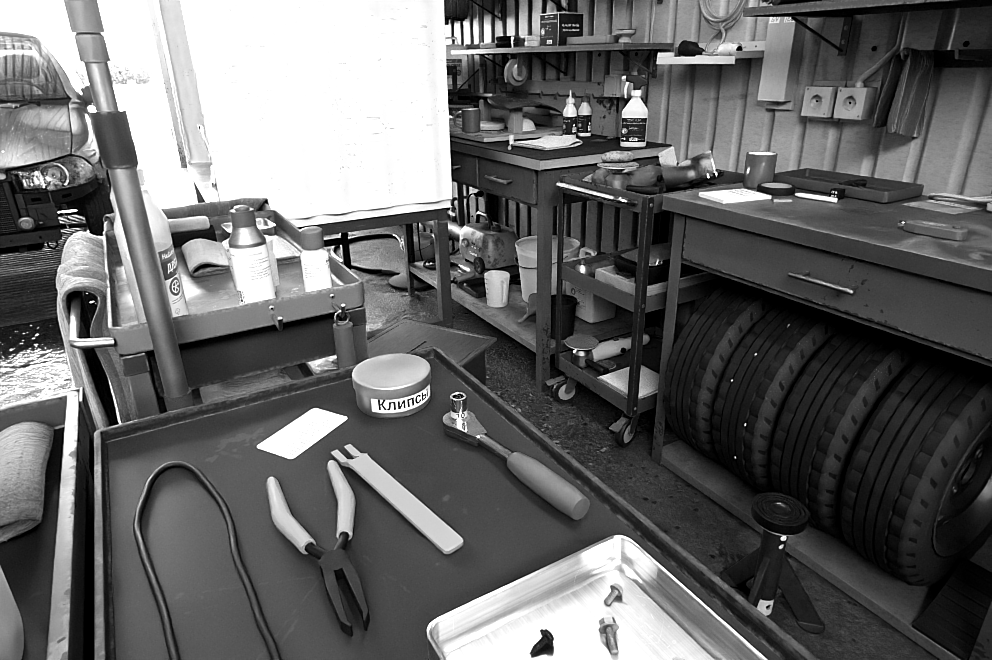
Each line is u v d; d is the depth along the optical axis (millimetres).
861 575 1541
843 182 1708
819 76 1838
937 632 1374
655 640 427
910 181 1697
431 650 401
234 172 2009
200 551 518
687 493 1895
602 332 2559
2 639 430
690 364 1750
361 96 2114
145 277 769
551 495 549
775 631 422
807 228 1374
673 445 2064
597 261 2305
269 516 556
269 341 982
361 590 460
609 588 469
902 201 1597
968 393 1274
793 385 1560
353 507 548
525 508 559
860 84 1715
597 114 2672
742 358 1630
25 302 3528
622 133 2325
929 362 1363
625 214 2682
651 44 2210
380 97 2147
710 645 420
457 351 2121
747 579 1510
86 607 504
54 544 563
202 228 1326
